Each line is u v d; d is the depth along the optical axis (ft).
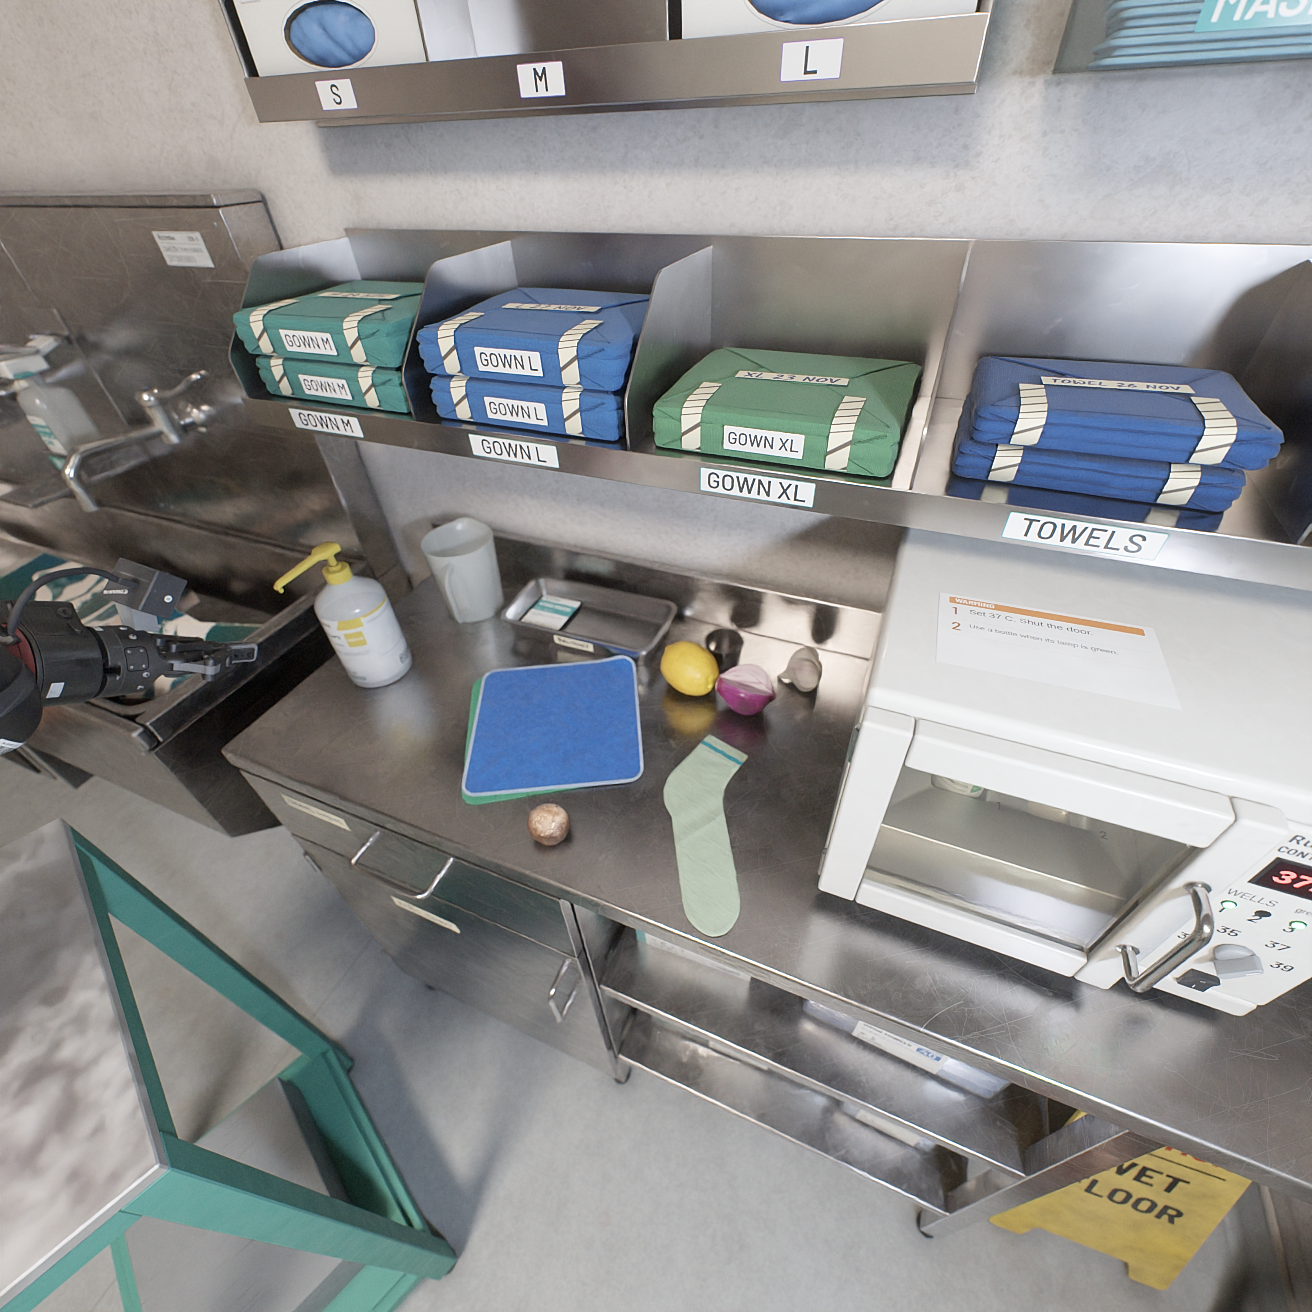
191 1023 4.610
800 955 2.004
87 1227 1.500
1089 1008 1.858
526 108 2.018
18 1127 1.647
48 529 5.278
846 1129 3.474
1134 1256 3.346
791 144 1.989
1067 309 1.950
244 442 3.623
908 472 1.800
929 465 1.831
